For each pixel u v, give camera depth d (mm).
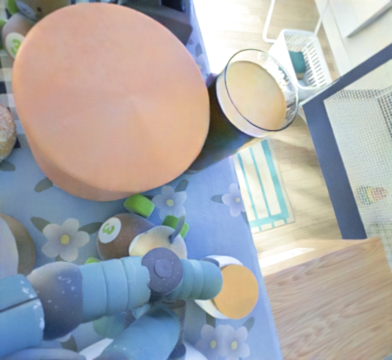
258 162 1451
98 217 260
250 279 248
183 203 295
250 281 248
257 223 1359
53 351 52
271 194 1432
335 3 1771
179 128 167
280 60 1664
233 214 314
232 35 1609
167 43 169
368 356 888
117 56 153
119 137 148
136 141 153
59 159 133
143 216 253
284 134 1572
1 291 54
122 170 147
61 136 134
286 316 815
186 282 78
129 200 252
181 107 169
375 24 1638
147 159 155
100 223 259
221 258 265
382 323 942
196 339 266
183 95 171
